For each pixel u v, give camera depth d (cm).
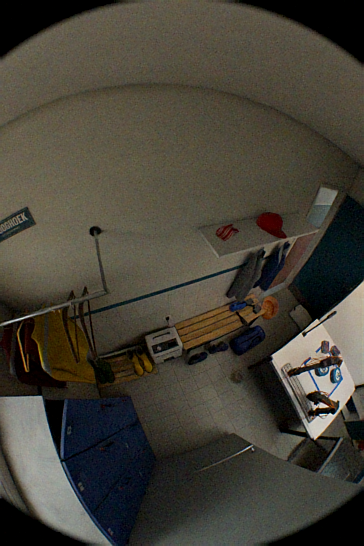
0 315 67.9
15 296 76.7
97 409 68.0
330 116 21.8
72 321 111.3
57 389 99.2
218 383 191.7
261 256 129.0
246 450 84.6
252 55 8.7
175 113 45.1
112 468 49.0
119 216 74.4
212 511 24.2
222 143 61.2
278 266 159.3
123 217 75.7
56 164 43.4
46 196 50.6
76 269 86.4
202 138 57.2
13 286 71.2
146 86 32.8
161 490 54.4
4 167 31.0
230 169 74.1
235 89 32.9
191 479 64.4
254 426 148.0
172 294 145.9
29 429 31.8
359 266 137.4
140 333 186.4
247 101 44.1
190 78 27.1
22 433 29.0
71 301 62.4
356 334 110.7
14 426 29.5
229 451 95.3
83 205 62.2
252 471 51.8
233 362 209.3
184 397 180.6
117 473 48.4
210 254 123.6
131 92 33.3
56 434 63.3
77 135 39.0
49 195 51.0
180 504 35.2
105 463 48.0
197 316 206.4
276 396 154.5
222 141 60.3
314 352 141.3
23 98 11.5
